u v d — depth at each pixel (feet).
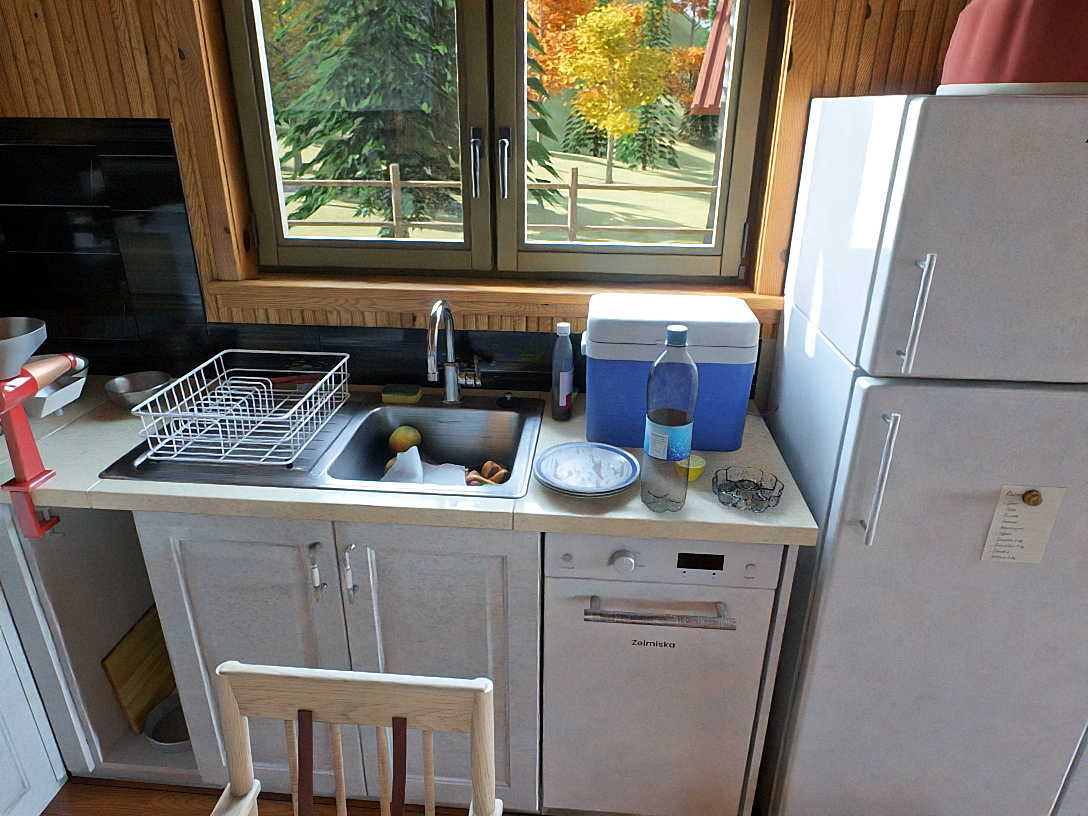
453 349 5.597
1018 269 3.429
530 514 4.228
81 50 5.275
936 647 4.332
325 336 5.978
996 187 3.295
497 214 5.612
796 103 4.951
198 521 4.527
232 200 5.631
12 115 5.507
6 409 4.221
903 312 3.557
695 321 4.642
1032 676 4.356
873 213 3.709
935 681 4.433
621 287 5.687
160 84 5.322
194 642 4.937
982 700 4.460
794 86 4.911
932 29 4.763
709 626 4.283
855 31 4.805
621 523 4.197
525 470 4.693
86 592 5.368
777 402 5.490
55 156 5.574
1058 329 3.524
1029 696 4.417
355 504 4.311
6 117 5.499
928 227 3.389
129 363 6.235
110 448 4.985
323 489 4.469
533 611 4.580
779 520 4.167
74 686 5.300
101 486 4.490
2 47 5.314
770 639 4.563
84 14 5.182
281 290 5.706
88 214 5.736
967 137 3.224
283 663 4.948
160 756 5.661
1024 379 3.645
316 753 5.273
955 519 3.982
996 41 3.609
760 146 5.393
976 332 3.565
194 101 5.289
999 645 4.287
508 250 5.716
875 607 4.257
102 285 5.968
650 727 4.907
